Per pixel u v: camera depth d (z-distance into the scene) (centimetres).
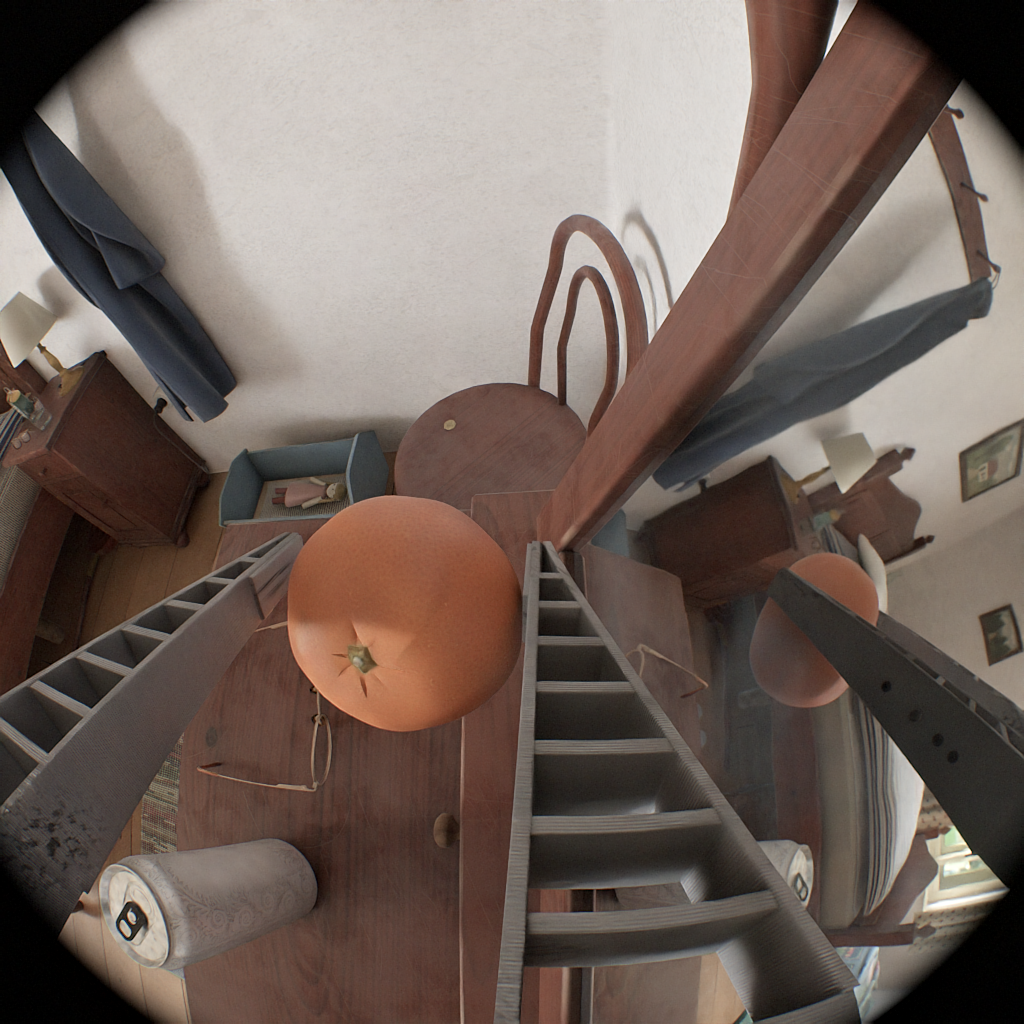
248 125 56.1
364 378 122.4
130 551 149.4
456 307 102.2
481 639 7.7
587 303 100.8
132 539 136.2
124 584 141.4
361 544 7.7
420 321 105.6
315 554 8.1
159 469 129.5
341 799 26.3
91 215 51.5
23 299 65.6
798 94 6.0
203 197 67.6
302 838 24.8
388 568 7.5
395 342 111.3
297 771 27.4
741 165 8.6
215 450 149.4
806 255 6.5
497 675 8.3
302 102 54.6
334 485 130.1
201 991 16.5
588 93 56.9
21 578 92.6
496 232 84.5
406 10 41.7
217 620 6.8
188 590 7.2
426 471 89.8
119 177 56.0
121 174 55.6
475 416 95.6
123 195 60.3
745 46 16.9
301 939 20.4
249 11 35.0
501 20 44.6
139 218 66.9
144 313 79.4
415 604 7.3
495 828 18.0
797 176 6.0
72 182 43.9
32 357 92.7
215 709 30.2
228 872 16.5
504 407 95.8
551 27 45.7
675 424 11.2
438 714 7.9
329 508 131.4
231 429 139.2
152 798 97.1
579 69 52.7
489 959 14.4
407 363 118.1
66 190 43.6
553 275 76.0
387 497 9.0
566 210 79.5
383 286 95.7
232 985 17.4
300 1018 16.4
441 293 98.4
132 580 141.8
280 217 76.3
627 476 13.3
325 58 47.6
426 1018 17.1
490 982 13.6
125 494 113.2
